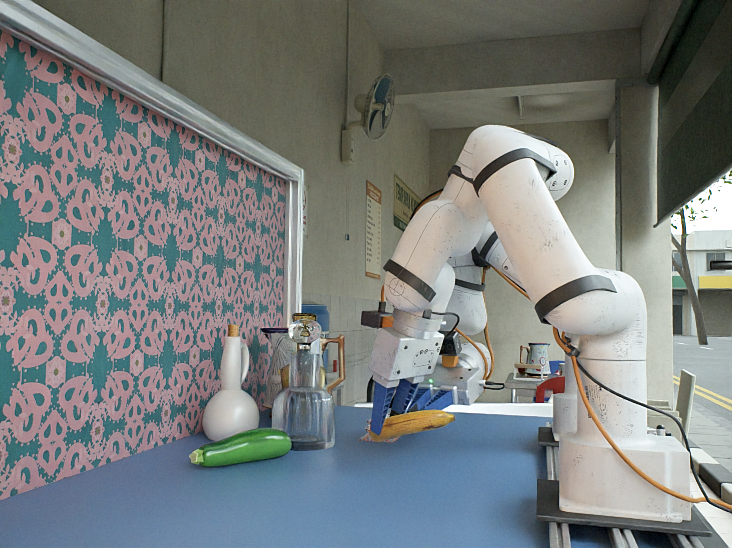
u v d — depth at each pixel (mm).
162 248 1267
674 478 762
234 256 1564
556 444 1201
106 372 1105
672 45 4401
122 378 1147
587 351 819
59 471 1000
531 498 932
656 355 5053
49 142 979
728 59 3223
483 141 833
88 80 1064
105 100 1104
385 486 982
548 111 7450
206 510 852
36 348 954
